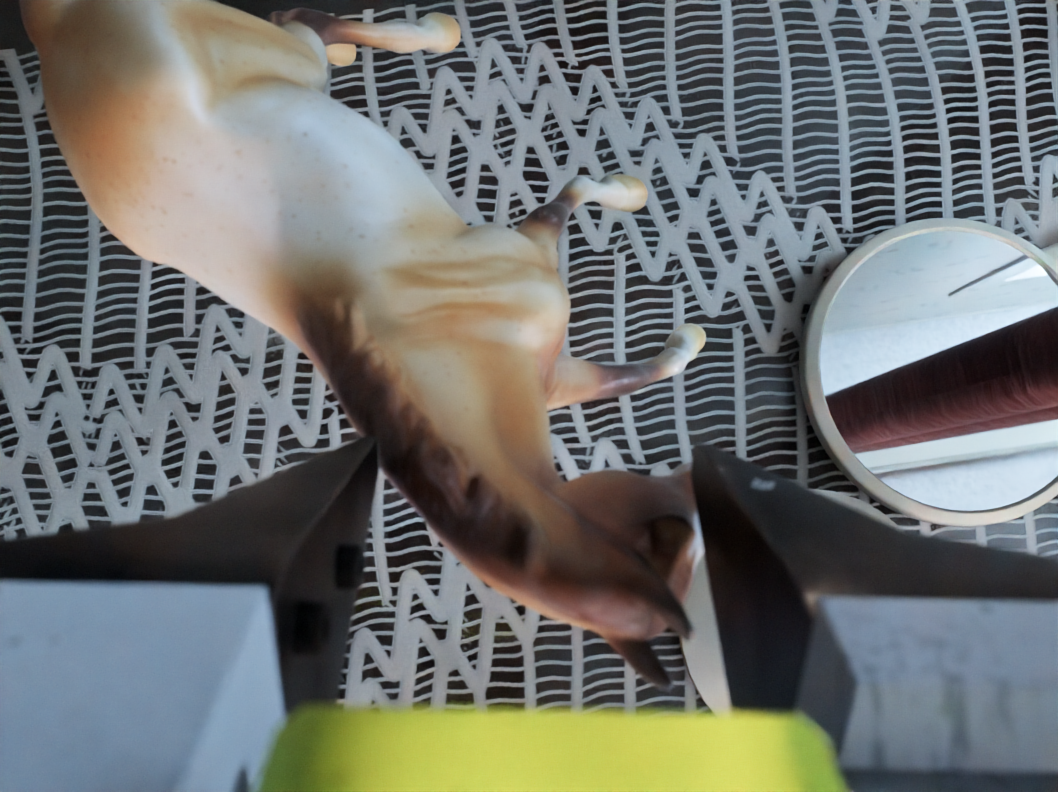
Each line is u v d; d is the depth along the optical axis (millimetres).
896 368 322
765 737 53
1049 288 330
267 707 84
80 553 91
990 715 75
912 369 323
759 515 108
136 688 71
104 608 80
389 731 53
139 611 80
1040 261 330
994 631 80
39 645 75
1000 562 94
